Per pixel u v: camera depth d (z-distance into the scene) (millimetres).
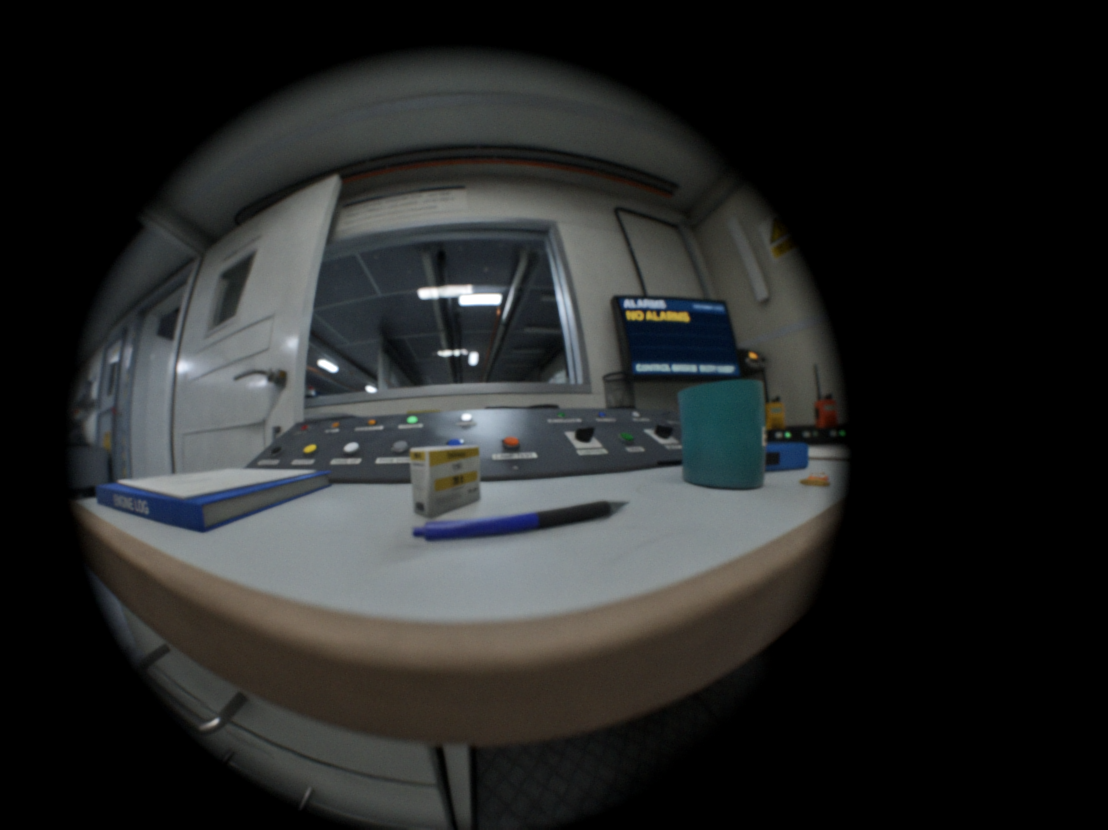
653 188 547
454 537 105
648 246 630
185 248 529
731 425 112
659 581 52
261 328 539
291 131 343
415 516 145
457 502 159
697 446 140
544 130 433
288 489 175
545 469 263
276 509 146
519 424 370
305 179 544
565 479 244
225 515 105
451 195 661
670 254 625
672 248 624
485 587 66
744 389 102
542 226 659
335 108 315
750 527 60
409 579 72
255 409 539
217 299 601
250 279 555
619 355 644
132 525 69
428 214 669
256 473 202
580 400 651
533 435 336
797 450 113
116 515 74
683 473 162
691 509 99
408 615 53
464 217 659
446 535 104
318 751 73
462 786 88
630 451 279
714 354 464
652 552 69
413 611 55
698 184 432
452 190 661
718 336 453
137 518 80
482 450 308
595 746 252
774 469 129
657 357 533
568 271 645
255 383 539
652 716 271
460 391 662
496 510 151
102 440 738
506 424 372
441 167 620
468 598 61
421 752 70
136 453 795
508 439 312
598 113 322
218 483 132
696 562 54
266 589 55
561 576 67
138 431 811
